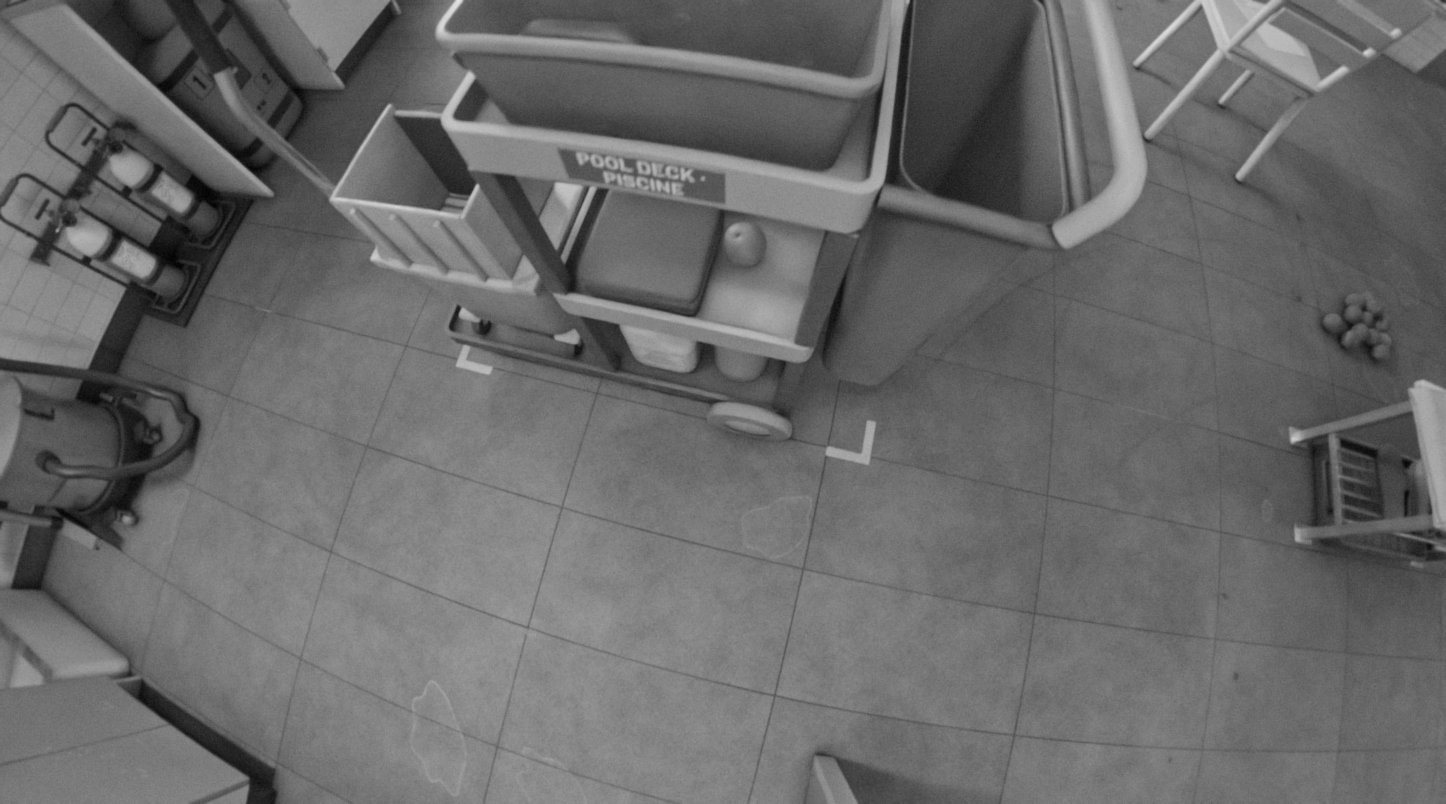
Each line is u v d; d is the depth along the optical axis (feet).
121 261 3.819
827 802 2.763
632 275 2.518
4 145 2.727
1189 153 5.140
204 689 3.421
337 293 4.581
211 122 4.286
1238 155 5.177
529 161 1.533
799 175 1.365
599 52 1.169
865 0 1.260
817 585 3.782
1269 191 5.013
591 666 3.607
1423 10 2.387
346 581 3.764
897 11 1.600
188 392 4.279
